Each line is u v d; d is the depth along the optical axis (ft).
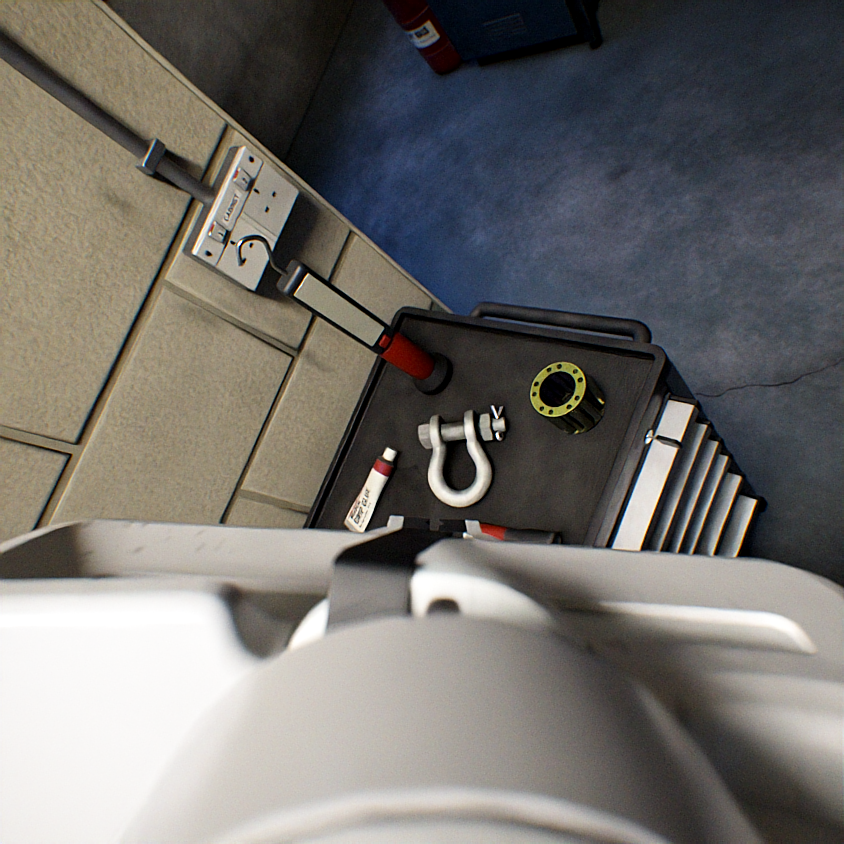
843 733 0.285
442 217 8.130
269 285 2.628
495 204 7.584
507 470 2.434
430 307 3.460
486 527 2.325
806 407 4.737
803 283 5.053
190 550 0.443
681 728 0.216
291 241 2.657
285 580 0.398
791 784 0.286
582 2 6.893
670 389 2.304
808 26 5.834
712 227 5.703
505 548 0.485
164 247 2.266
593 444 2.244
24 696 0.285
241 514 2.828
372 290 3.085
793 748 0.284
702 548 3.078
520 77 8.077
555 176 7.119
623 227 6.305
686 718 0.285
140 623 0.281
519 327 2.585
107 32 1.994
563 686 0.182
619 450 2.131
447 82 9.054
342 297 2.254
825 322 4.858
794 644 0.372
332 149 10.499
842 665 0.334
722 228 5.640
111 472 2.330
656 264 5.930
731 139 5.889
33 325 2.019
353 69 10.945
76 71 1.955
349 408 3.170
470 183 8.004
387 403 2.994
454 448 2.638
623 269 6.138
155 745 0.288
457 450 2.624
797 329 4.962
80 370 2.156
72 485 2.237
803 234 5.187
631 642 0.340
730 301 5.368
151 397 2.371
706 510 2.763
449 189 8.229
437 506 2.591
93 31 1.969
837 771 0.285
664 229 6.005
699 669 0.313
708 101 6.187
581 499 2.202
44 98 1.913
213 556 0.433
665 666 0.313
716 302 5.441
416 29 8.469
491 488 2.453
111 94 2.030
